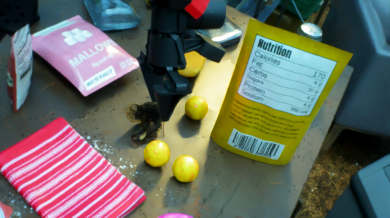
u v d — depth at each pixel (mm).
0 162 837
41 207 800
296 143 970
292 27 3100
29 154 871
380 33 2080
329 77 869
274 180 984
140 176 915
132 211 856
